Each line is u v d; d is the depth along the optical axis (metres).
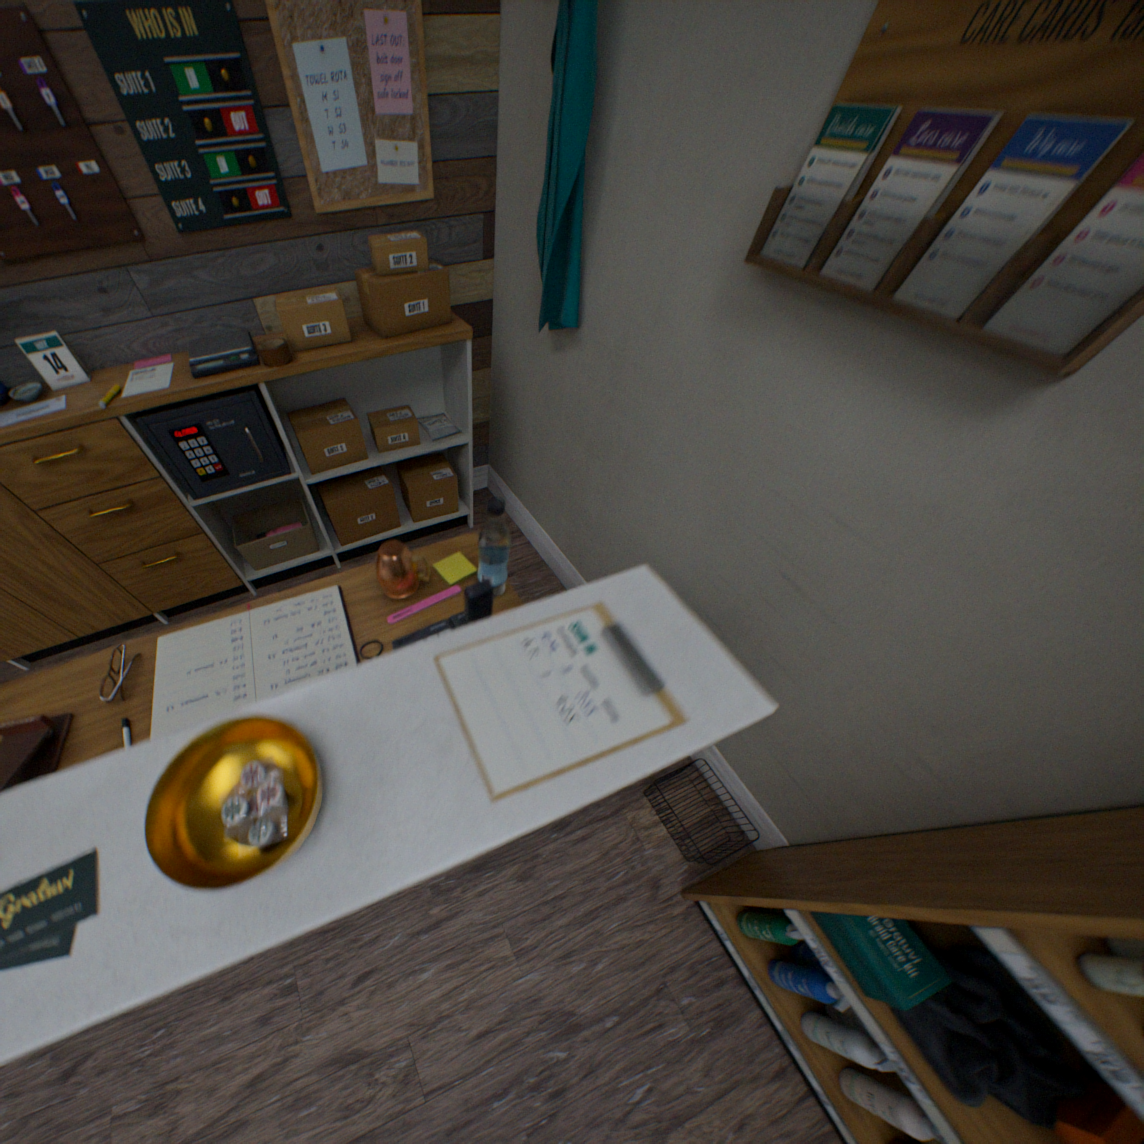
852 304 0.572
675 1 0.621
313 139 0.990
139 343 1.189
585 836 1.239
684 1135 0.880
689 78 0.646
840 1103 0.814
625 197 0.836
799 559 0.790
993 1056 0.586
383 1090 0.941
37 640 1.538
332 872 0.260
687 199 0.725
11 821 0.283
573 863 1.199
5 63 0.757
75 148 0.867
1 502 1.128
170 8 0.779
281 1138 0.899
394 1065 0.965
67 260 1.002
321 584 0.811
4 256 0.948
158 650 0.722
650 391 0.976
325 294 1.154
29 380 1.155
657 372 0.936
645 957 1.067
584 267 1.015
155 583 1.552
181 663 0.705
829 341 0.614
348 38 0.886
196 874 0.235
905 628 0.660
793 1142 0.865
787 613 0.856
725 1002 1.006
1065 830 0.500
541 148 0.991
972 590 0.564
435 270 1.151
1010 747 0.583
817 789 0.937
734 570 0.945
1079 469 0.440
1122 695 0.467
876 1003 0.649
